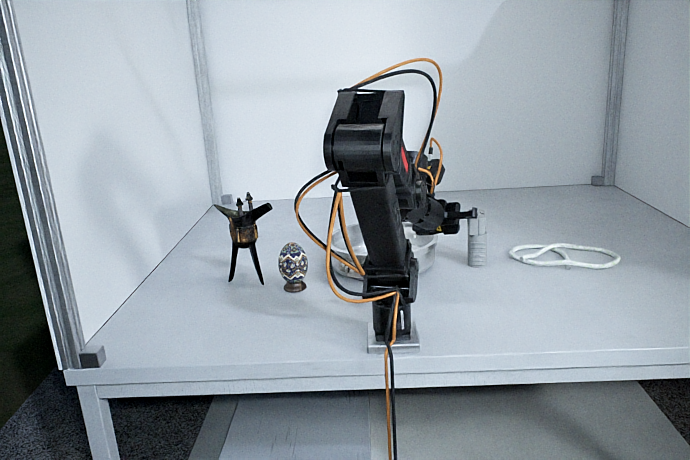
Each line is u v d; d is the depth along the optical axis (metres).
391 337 0.913
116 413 2.079
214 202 1.857
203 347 0.966
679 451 1.397
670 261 1.199
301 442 1.350
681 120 1.403
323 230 1.539
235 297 1.155
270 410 1.477
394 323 0.871
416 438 1.499
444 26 1.707
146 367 0.917
